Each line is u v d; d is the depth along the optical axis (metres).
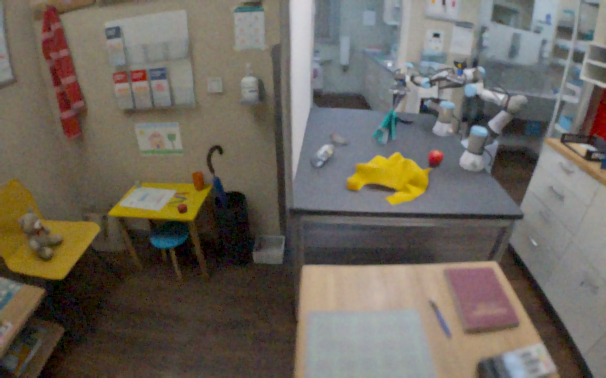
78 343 1.228
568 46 2.744
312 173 1.345
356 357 0.628
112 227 1.784
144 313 1.480
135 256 1.668
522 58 2.996
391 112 1.675
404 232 2.174
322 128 1.858
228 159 1.709
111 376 1.126
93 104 1.521
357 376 0.586
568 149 1.384
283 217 1.913
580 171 1.256
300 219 1.145
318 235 2.143
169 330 1.406
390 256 1.954
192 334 1.401
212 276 1.768
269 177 1.767
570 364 1.136
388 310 0.744
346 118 2.046
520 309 0.714
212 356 1.302
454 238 2.103
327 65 5.446
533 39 2.865
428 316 0.723
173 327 1.425
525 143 3.561
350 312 0.741
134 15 1.281
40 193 1.467
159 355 1.271
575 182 1.293
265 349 1.358
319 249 2.015
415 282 0.830
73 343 1.234
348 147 1.606
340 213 1.109
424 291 0.799
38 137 1.433
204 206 1.883
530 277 1.693
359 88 5.662
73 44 1.331
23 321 0.888
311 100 2.215
